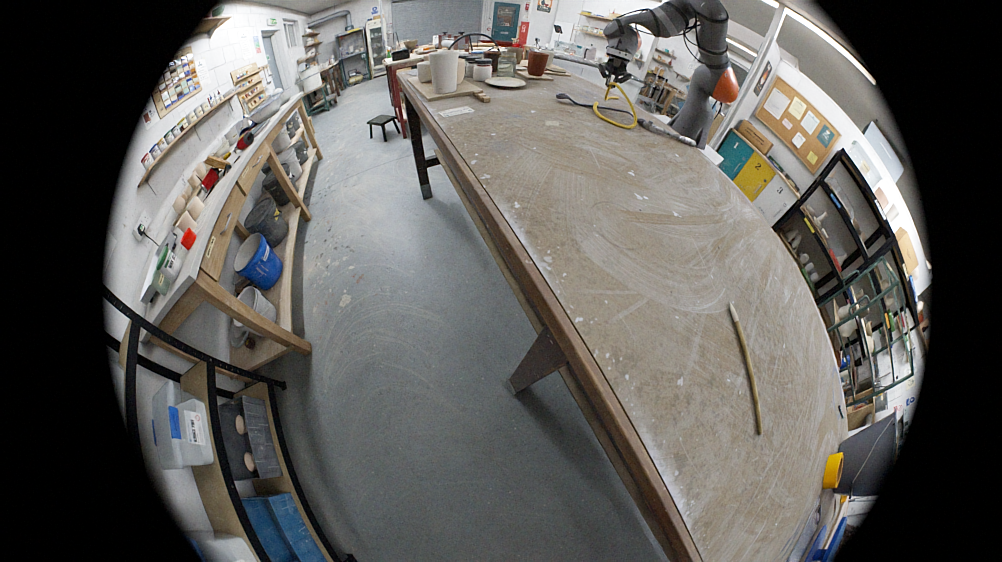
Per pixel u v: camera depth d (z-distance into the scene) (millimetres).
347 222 1402
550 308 257
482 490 807
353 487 694
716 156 836
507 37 4546
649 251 317
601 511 779
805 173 898
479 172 355
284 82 1508
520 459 897
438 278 1276
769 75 649
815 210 934
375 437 847
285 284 950
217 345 594
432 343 1106
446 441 899
